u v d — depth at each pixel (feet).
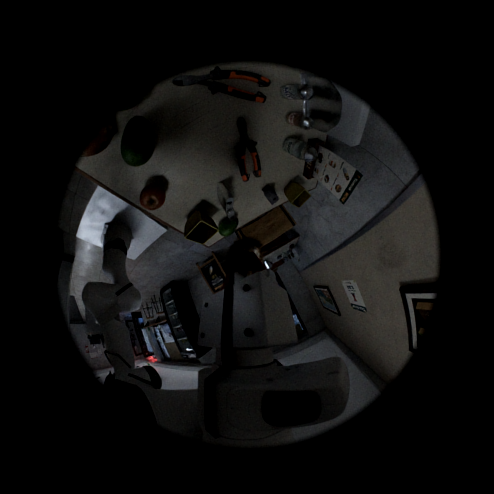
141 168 0.451
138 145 0.237
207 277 7.176
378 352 0.891
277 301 0.307
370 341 1.275
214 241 1.850
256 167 0.880
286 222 2.406
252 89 0.231
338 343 3.387
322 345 4.794
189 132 0.427
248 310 0.259
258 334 0.203
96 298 0.421
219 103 0.299
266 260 4.420
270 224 2.551
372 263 1.120
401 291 0.534
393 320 0.665
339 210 1.447
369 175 0.583
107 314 0.487
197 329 7.231
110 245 0.789
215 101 0.277
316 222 2.403
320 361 0.179
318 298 5.143
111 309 0.555
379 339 0.957
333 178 0.877
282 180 1.248
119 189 0.439
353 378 1.396
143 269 4.782
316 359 3.923
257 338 0.198
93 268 2.210
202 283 8.976
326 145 0.830
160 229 1.598
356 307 1.866
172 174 0.655
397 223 0.496
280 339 0.216
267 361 0.218
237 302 0.301
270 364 0.221
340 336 3.397
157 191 0.579
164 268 5.869
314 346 5.204
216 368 0.197
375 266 1.064
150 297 8.550
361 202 0.921
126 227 1.084
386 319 0.840
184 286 8.787
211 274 7.099
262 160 0.895
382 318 0.951
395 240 0.589
